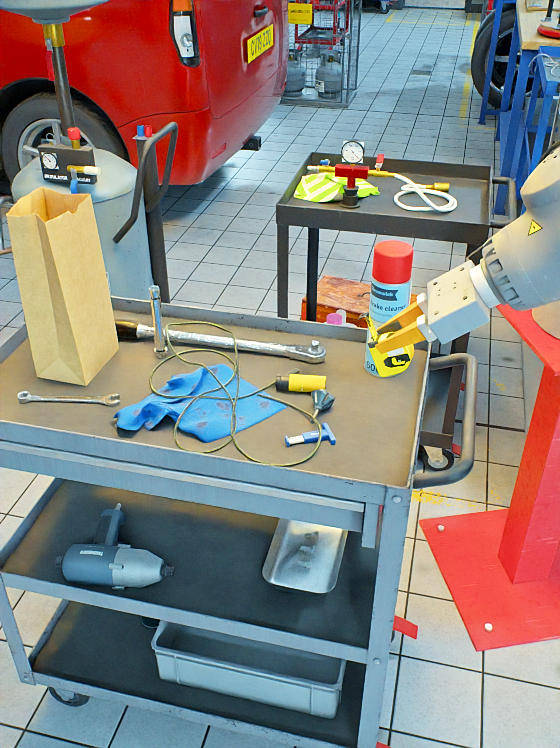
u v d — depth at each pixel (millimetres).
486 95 5436
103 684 1571
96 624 1696
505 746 1608
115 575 1352
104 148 3588
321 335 1412
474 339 3004
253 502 1150
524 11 4326
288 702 1508
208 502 1175
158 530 1510
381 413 1216
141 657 1626
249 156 4911
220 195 4320
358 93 6309
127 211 2262
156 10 3161
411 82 6644
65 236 1146
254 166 4745
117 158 2308
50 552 1460
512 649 1808
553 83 2897
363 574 1418
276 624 1323
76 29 3269
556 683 1733
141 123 3454
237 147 3996
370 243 3773
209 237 3826
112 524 1469
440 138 5257
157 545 1477
